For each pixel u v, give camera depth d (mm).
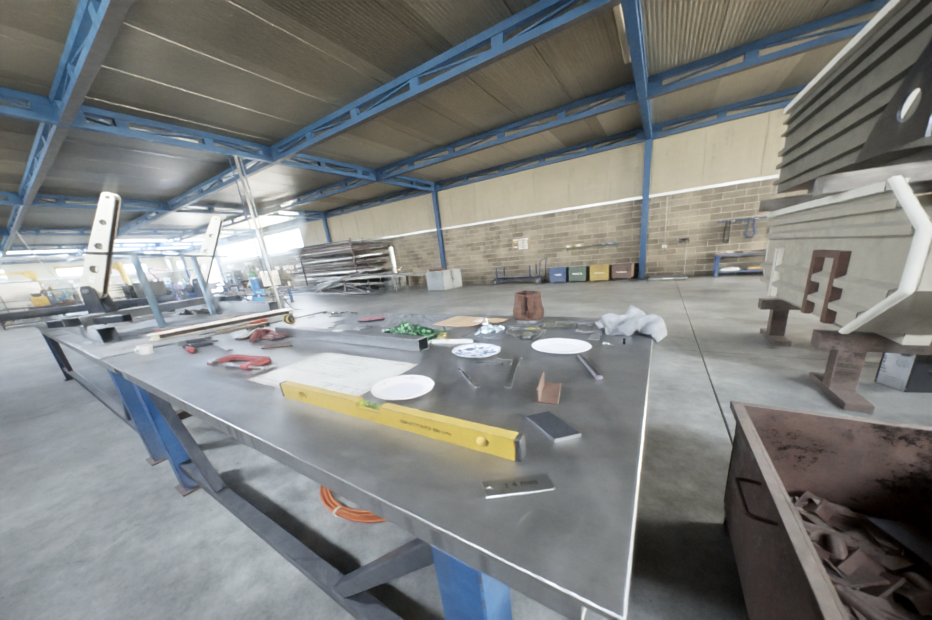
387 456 509
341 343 1317
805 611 523
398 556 569
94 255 2008
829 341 1787
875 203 1410
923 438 793
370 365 986
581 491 400
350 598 802
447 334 1311
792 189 2607
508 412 617
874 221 1480
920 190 2192
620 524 348
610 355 888
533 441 515
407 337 1117
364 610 771
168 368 1163
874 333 1728
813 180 2217
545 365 854
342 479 463
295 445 566
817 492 944
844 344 1759
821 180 1689
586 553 318
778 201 2572
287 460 660
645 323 1061
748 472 864
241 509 1144
